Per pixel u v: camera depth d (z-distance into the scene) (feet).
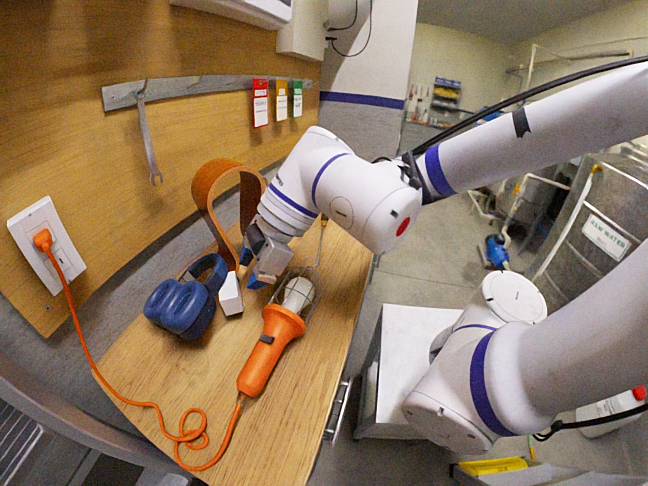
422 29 10.972
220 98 1.415
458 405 0.641
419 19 10.187
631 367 0.207
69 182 0.488
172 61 0.894
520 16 6.030
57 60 0.261
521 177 6.057
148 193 0.999
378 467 1.896
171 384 0.703
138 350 0.772
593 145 0.530
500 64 10.780
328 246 1.900
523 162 0.745
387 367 1.563
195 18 0.897
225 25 1.160
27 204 0.279
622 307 0.290
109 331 0.717
